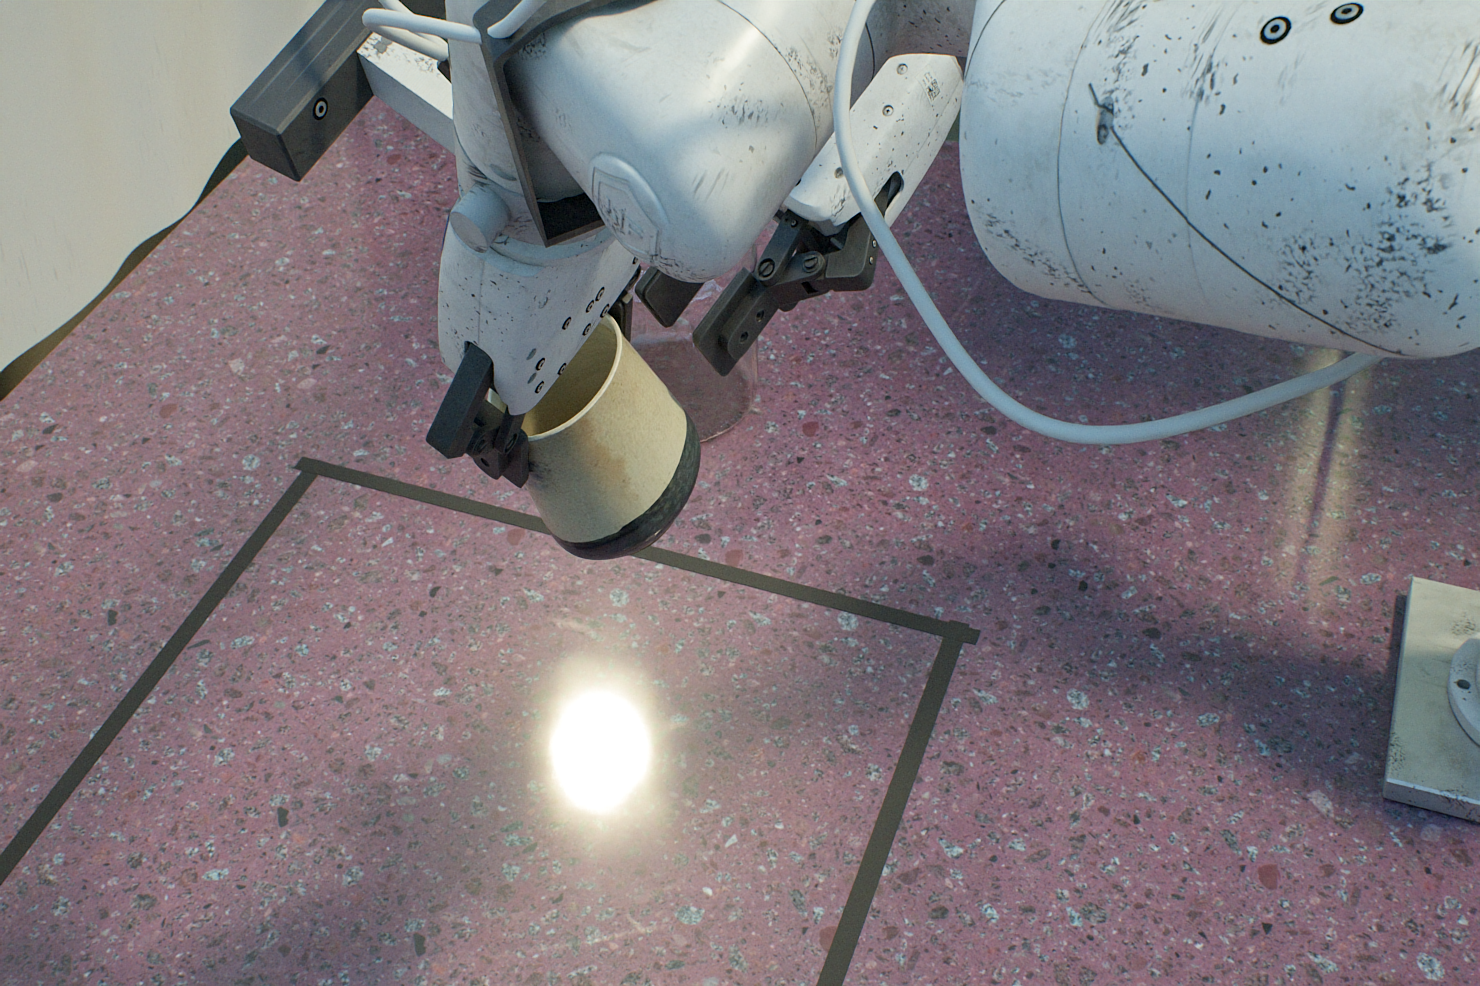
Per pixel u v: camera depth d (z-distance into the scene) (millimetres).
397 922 1180
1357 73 485
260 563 1426
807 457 1502
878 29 687
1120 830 1220
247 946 1169
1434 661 1299
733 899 1187
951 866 1202
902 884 1192
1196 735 1278
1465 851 1201
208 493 1487
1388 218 478
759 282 940
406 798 1253
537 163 730
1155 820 1225
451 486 1486
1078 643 1344
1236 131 503
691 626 1366
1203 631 1350
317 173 1835
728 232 654
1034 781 1251
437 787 1260
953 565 1406
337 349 1623
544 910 1184
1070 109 539
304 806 1251
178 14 1737
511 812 1243
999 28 563
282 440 1534
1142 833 1217
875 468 1490
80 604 1398
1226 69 509
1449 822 1218
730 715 1301
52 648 1365
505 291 791
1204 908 1173
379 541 1441
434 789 1259
